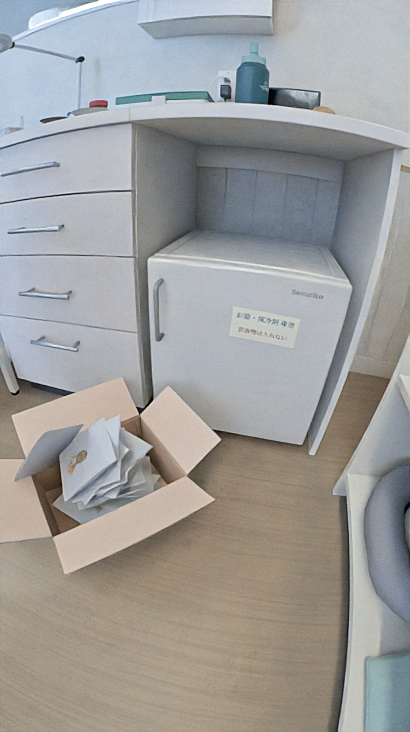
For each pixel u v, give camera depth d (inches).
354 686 11.53
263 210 38.86
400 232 35.10
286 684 14.53
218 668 15.97
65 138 20.03
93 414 28.70
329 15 19.77
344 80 25.48
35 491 22.05
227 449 34.95
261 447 35.33
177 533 26.10
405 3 14.45
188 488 23.01
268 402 31.38
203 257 26.48
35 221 25.07
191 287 26.37
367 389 45.22
